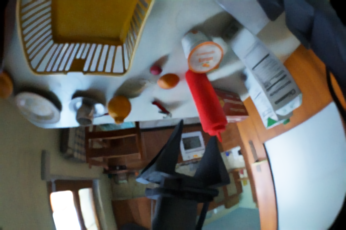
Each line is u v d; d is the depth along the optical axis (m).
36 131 0.432
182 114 0.519
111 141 2.157
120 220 1.683
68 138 0.720
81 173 1.013
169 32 0.185
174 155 0.126
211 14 0.155
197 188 0.118
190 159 2.344
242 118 0.399
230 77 0.338
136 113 0.430
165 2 0.130
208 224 2.235
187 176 0.117
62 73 0.118
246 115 0.392
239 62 0.279
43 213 0.272
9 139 0.192
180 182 0.115
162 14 0.149
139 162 2.120
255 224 1.393
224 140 2.654
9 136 0.195
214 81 0.346
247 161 1.981
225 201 2.319
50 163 0.531
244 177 2.556
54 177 0.494
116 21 0.139
